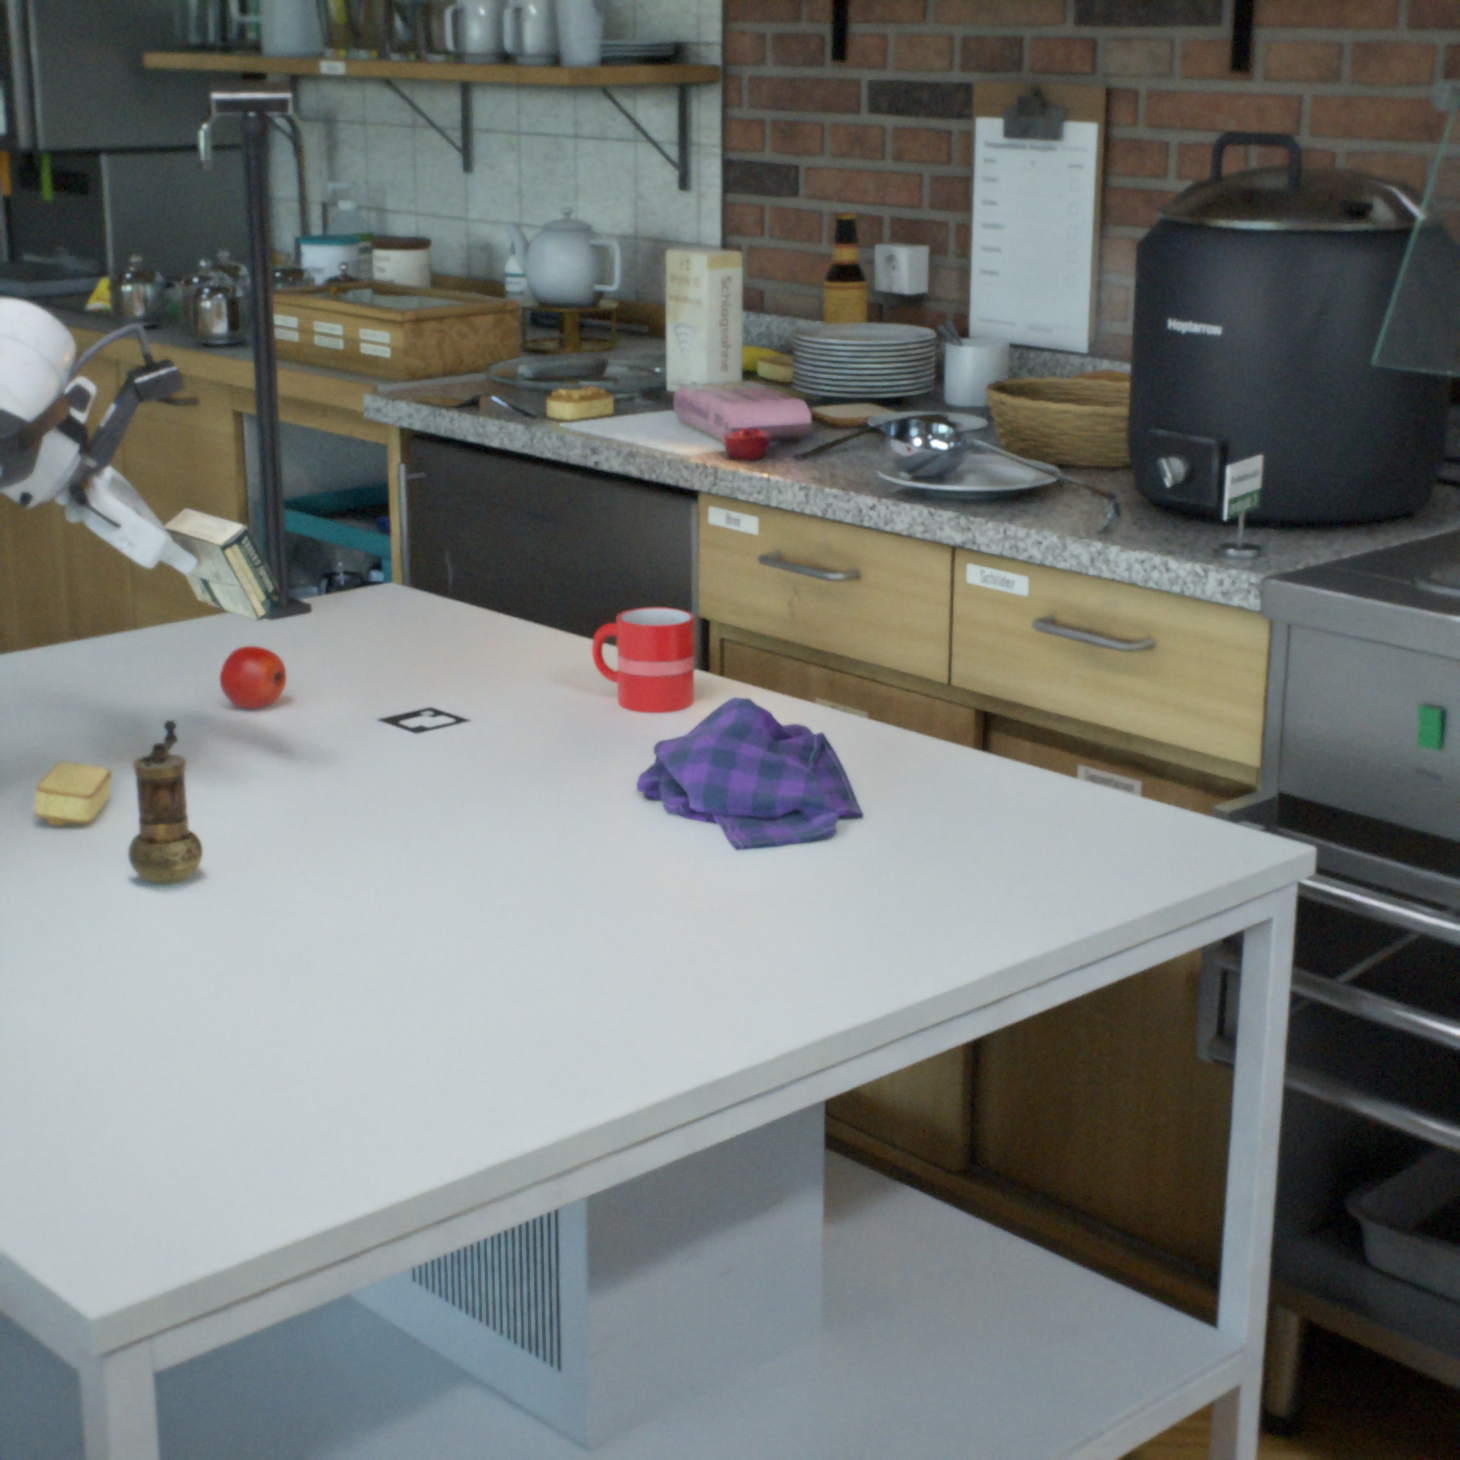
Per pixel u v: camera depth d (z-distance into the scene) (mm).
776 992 1849
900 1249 2452
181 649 2816
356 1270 1530
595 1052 1743
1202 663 2407
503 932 1966
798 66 3612
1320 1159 2566
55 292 4437
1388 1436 2545
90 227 4500
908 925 1983
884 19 3465
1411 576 2309
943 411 3227
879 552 2709
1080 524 2535
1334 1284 2484
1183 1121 2605
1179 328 2492
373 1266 1539
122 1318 1406
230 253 4635
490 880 2082
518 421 3143
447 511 3332
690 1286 2153
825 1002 1830
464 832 2201
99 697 2622
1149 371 2549
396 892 2053
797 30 3600
